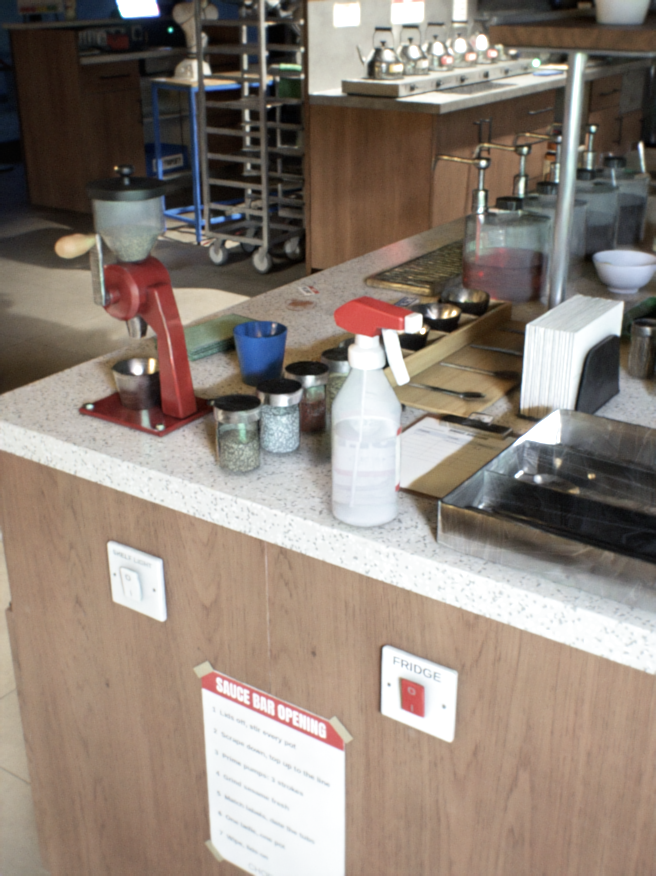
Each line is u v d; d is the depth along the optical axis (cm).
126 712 145.0
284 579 118.9
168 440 132.8
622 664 97.6
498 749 109.5
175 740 140.8
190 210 629.2
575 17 183.8
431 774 116.2
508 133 512.0
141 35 743.8
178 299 502.5
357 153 479.7
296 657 122.1
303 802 129.8
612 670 98.4
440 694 110.2
